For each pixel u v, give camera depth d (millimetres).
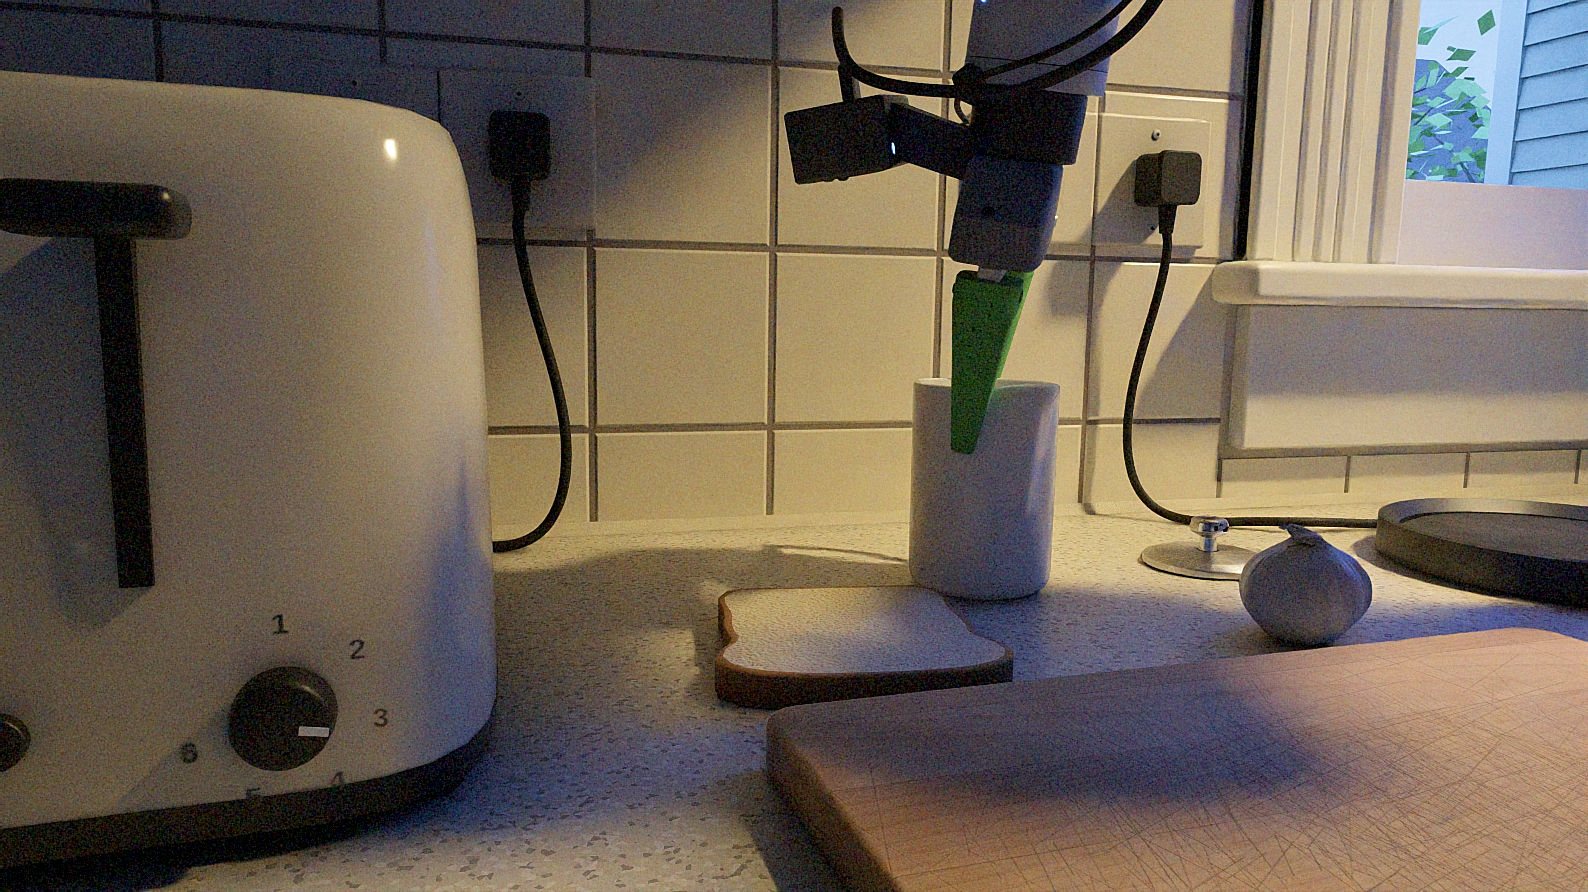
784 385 659
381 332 269
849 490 679
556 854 273
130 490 247
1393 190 738
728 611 441
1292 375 741
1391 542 599
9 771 247
